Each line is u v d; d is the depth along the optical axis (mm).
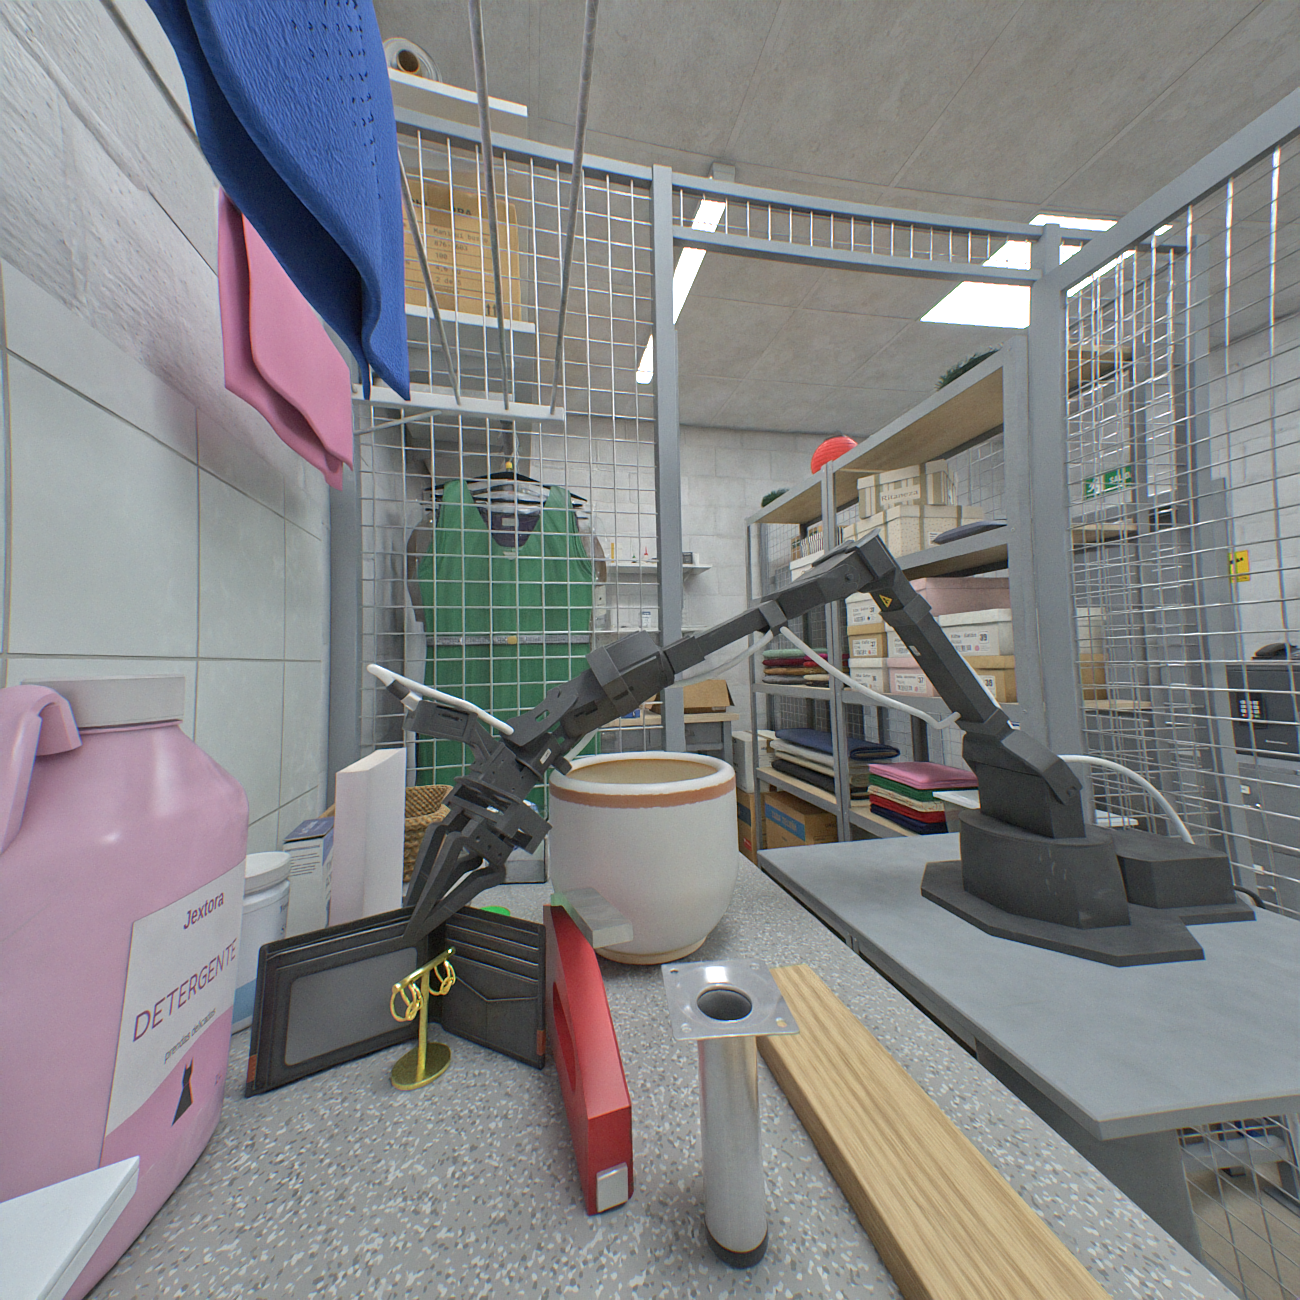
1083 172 2026
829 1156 315
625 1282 268
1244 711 2765
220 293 530
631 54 1569
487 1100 365
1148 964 504
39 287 429
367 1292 272
